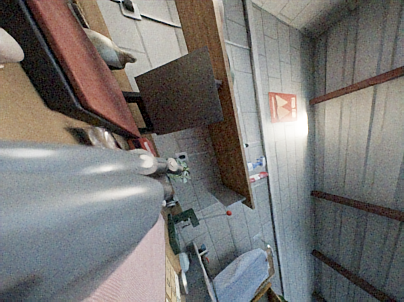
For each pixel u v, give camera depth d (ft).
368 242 4.479
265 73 2.996
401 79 2.839
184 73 1.116
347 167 4.261
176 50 1.938
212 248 2.906
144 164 0.180
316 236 6.358
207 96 1.138
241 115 2.793
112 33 1.543
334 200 4.623
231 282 2.340
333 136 4.304
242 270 2.511
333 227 5.421
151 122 1.515
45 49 0.364
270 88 3.159
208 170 2.550
